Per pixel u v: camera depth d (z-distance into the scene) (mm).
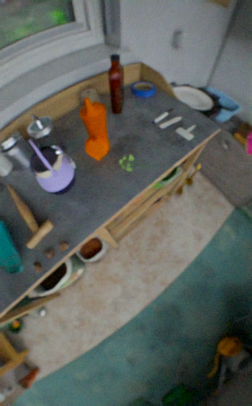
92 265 1157
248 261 1145
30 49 288
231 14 377
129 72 510
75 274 945
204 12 345
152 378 849
